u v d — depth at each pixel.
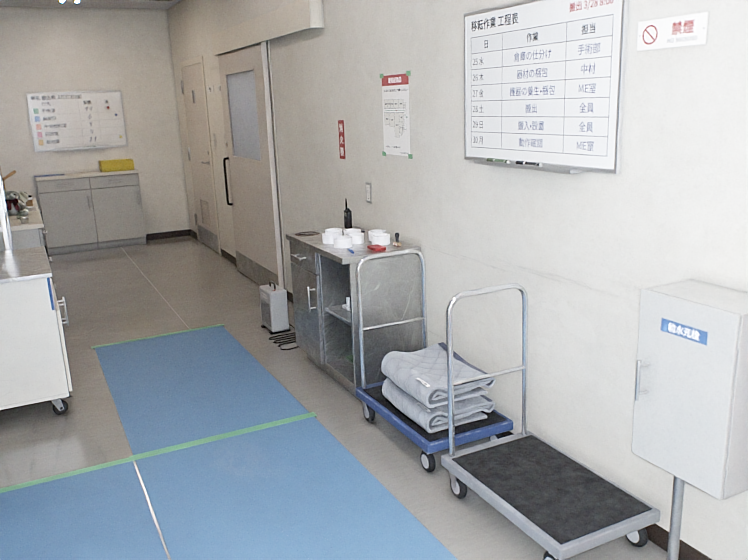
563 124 2.615
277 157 5.582
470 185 3.240
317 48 4.566
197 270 7.045
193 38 7.412
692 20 2.080
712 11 2.021
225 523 2.755
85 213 8.092
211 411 3.770
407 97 3.630
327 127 4.610
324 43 4.457
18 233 5.139
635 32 2.276
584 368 2.731
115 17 8.095
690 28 2.090
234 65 6.034
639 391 2.197
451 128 3.311
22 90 7.835
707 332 1.939
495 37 2.896
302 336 4.329
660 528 2.493
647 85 2.264
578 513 2.438
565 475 2.683
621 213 2.444
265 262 6.074
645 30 2.236
